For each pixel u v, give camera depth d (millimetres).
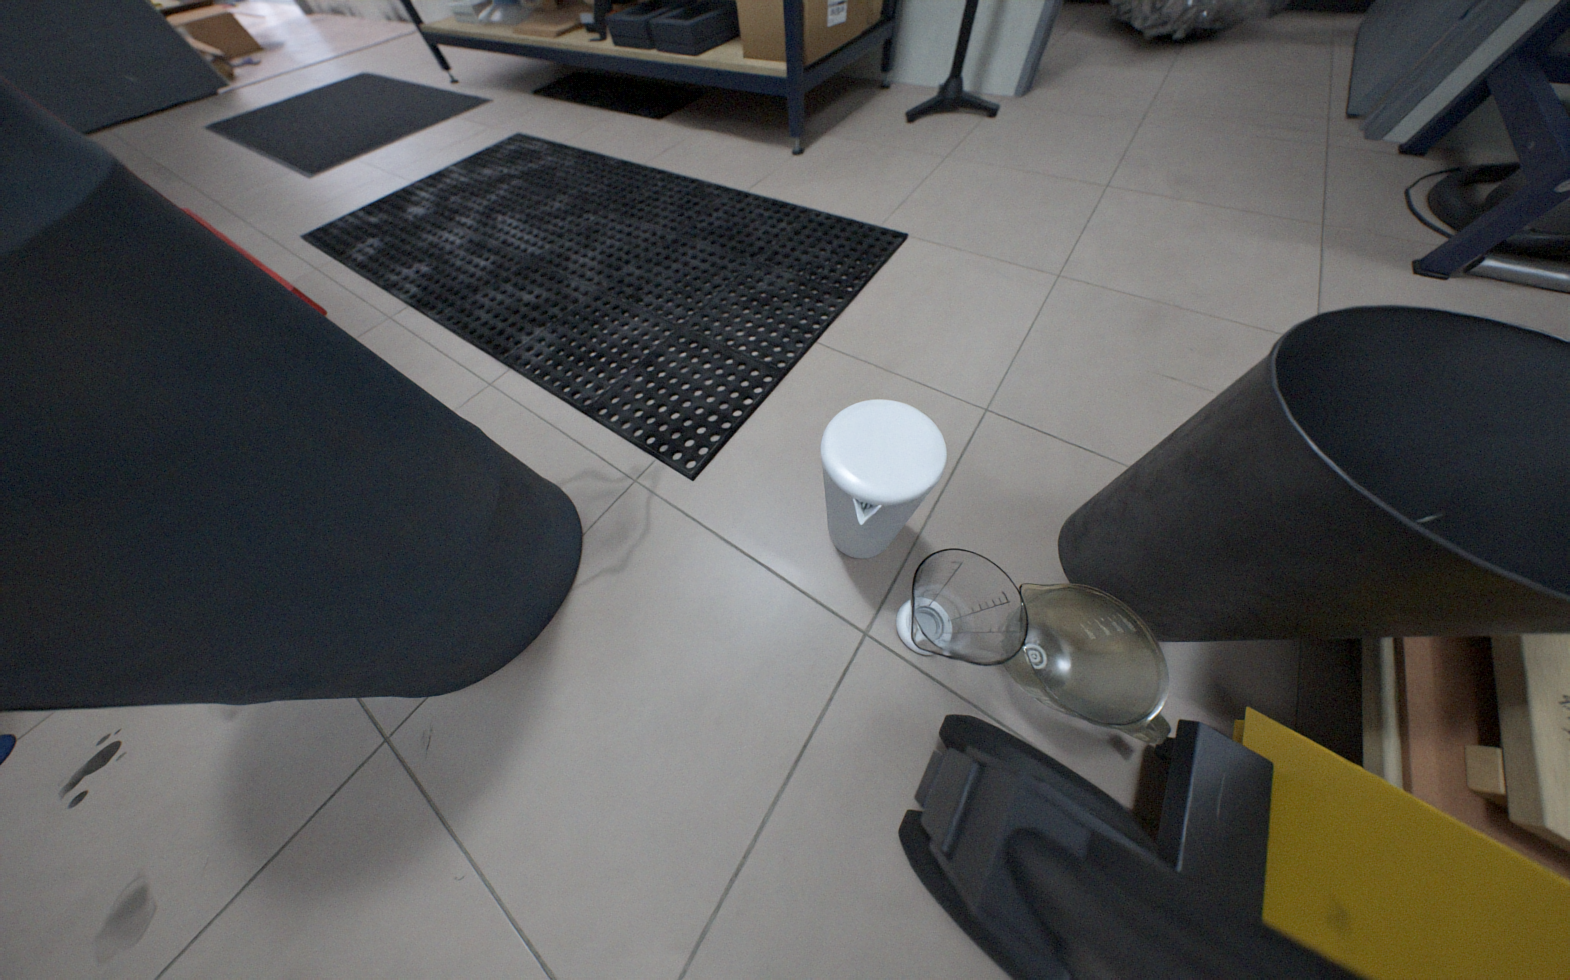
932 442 375
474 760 477
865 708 475
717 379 759
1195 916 163
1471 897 218
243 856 446
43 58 1833
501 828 442
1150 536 386
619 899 405
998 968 362
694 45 1205
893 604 534
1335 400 368
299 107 1952
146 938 417
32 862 458
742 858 414
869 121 1362
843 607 537
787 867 408
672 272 961
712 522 618
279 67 2465
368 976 390
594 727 486
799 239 990
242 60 2564
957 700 472
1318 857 282
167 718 529
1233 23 1468
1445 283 763
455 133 1612
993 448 648
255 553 264
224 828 461
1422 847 242
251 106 2052
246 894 429
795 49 1051
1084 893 142
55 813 482
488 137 1560
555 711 498
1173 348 730
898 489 353
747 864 411
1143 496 395
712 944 384
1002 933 179
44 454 188
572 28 1511
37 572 199
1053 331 776
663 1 1377
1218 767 328
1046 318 796
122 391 206
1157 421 651
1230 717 444
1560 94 885
